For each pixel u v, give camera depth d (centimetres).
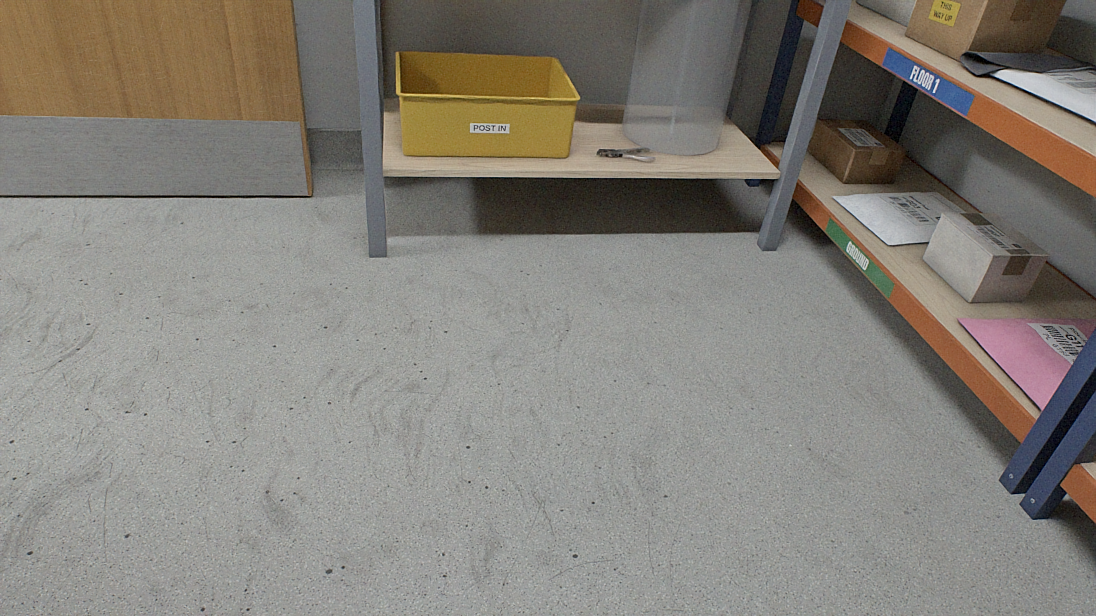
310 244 174.9
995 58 146.5
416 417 131.6
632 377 146.6
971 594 112.5
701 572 110.9
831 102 228.6
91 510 109.3
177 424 124.7
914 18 163.9
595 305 165.8
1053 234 173.7
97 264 159.9
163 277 158.4
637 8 200.5
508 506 117.5
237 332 145.9
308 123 201.8
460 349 148.4
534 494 120.0
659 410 139.4
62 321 143.5
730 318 166.9
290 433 125.6
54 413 124.1
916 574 114.5
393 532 111.4
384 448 124.9
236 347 142.3
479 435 129.5
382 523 112.5
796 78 221.6
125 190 182.4
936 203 189.1
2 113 167.1
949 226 160.3
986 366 137.5
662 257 186.1
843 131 204.8
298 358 141.4
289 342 145.0
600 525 116.2
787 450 134.0
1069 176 117.4
